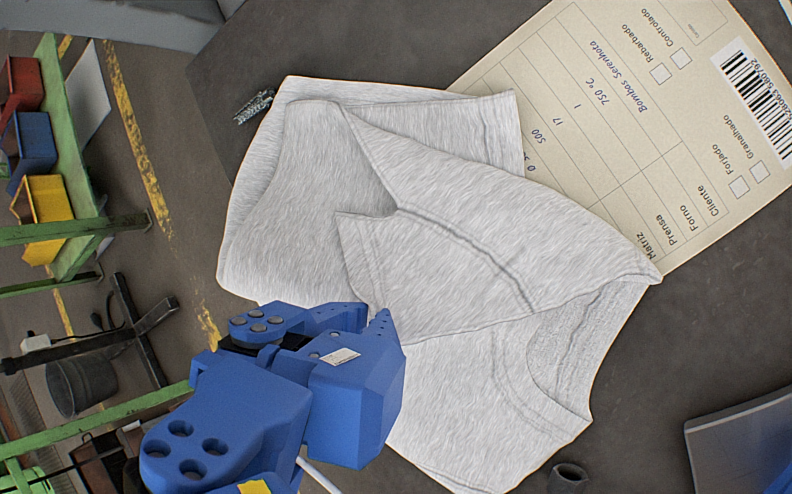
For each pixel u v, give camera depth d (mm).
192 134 1636
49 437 1135
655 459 254
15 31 2400
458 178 262
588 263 233
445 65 286
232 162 370
